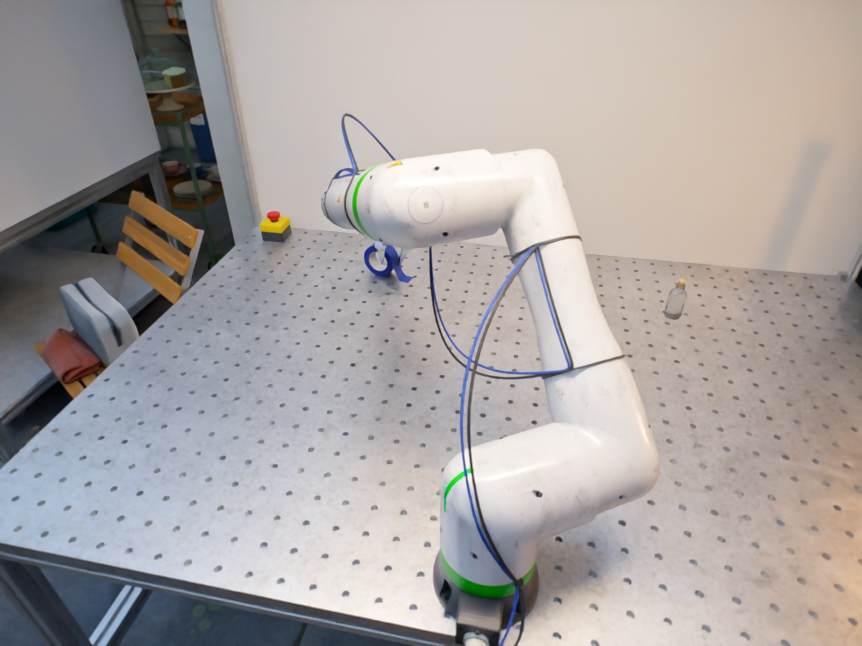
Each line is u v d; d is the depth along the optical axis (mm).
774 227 1518
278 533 901
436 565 824
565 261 779
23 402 1941
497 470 683
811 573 842
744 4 1258
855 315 1401
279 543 886
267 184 1751
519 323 1377
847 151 1381
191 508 940
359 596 815
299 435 1075
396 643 1473
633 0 1295
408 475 995
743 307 1432
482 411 1127
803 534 896
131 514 931
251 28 1498
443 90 1489
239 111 1620
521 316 1402
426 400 1154
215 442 1061
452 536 710
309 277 1563
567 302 772
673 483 979
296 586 828
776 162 1426
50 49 1839
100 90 2056
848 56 1273
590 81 1407
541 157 809
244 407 1139
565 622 784
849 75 1293
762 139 1403
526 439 727
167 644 1473
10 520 922
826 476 990
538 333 805
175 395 1169
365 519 922
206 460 1025
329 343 1314
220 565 857
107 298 1679
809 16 1247
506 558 695
